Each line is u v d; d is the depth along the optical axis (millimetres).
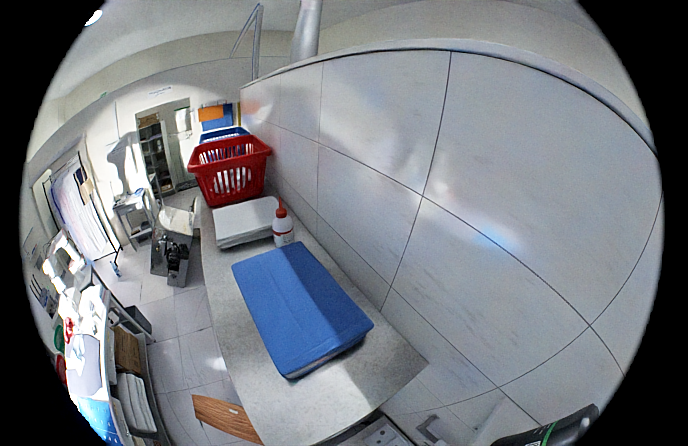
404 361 336
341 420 234
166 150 3242
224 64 1995
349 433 977
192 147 3839
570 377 71
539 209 136
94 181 1371
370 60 255
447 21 1480
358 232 428
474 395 229
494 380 194
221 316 378
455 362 268
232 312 393
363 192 377
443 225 250
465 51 138
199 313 1703
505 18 848
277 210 513
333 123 392
